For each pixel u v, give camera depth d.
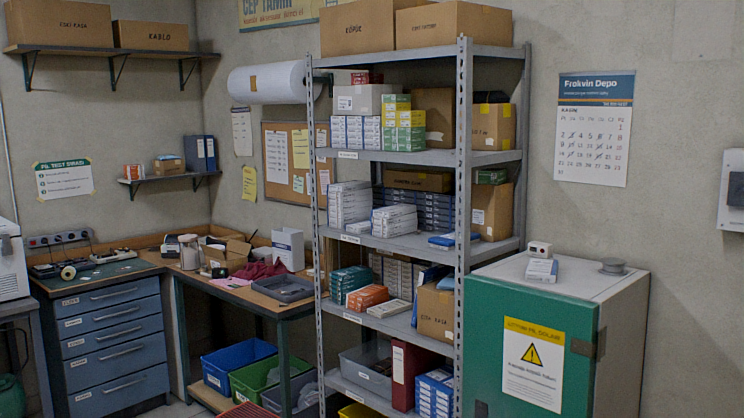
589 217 1.981
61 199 3.207
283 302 2.514
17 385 2.730
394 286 2.522
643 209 1.846
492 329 1.802
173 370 3.348
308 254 3.126
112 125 3.359
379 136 2.177
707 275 1.738
